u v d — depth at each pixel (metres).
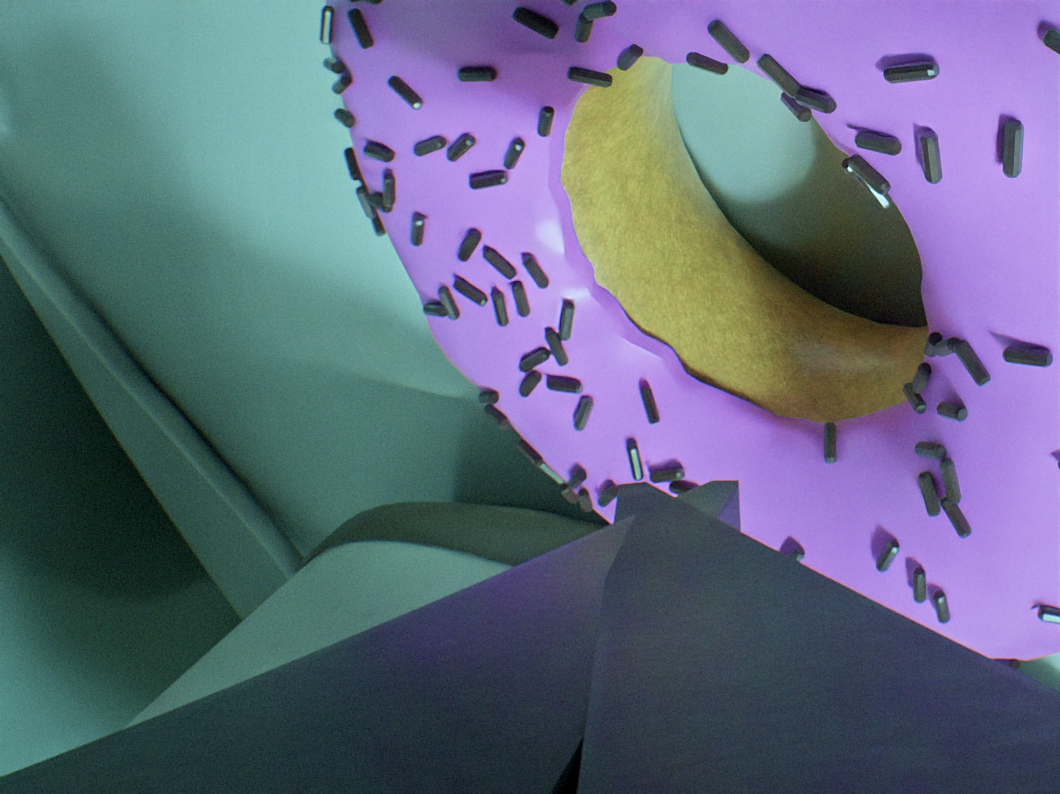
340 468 0.242
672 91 0.140
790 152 0.136
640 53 0.097
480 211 0.113
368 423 0.224
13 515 0.317
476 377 0.125
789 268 0.146
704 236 0.130
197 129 0.201
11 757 0.307
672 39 0.092
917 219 0.088
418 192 0.113
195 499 0.304
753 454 0.116
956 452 0.098
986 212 0.081
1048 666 0.162
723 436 0.118
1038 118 0.077
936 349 0.094
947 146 0.080
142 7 0.191
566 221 0.116
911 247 0.135
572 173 0.115
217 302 0.232
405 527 0.175
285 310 0.218
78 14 0.204
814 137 0.134
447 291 0.118
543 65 0.101
